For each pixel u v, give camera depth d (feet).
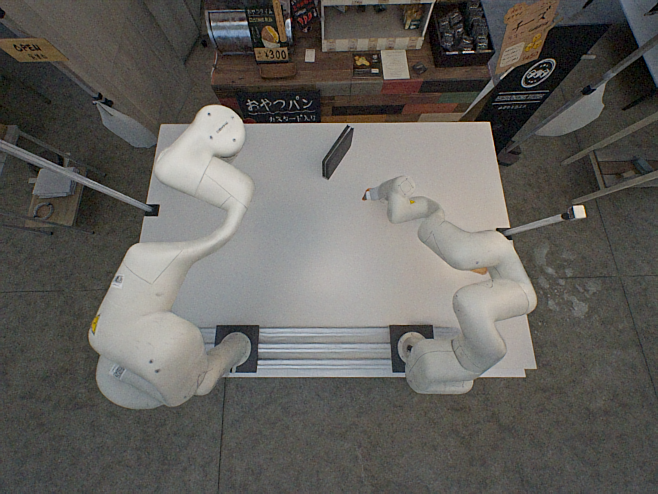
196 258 1.142
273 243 3.416
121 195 2.965
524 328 3.124
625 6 7.002
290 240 3.424
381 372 3.025
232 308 3.211
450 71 4.360
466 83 4.392
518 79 4.559
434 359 1.752
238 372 2.921
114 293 1.008
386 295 3.235
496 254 1.604
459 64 4.340
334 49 4.447
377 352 3.071
